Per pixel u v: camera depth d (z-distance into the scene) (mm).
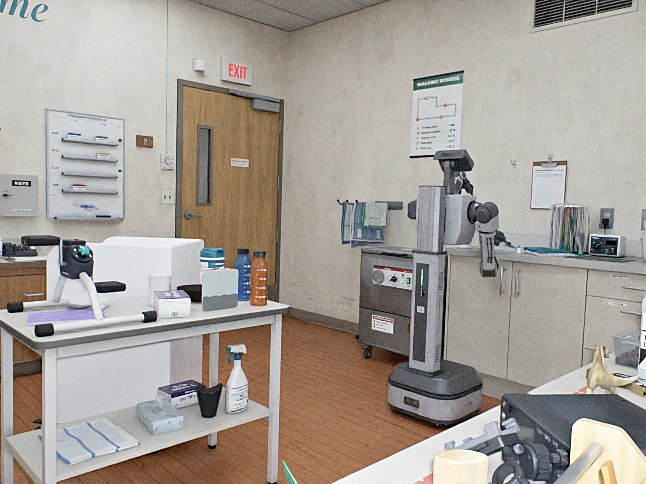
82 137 4130
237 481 2255
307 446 2600
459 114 4077
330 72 5049
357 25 4794
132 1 4339
